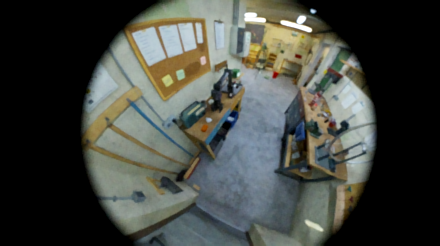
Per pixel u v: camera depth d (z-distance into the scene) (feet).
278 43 10.539
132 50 0.896
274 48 11.457
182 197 2.597
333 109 3.592
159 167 2.676
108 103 0.918
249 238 2.504
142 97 1.456
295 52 10.307
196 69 2.489
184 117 2.506
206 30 1.930
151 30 0.927
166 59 1.542
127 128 1.404
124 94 1.100
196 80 2.778
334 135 2.701
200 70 2.659
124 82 1.049
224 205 3.825
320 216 2.027
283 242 1.926
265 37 10.679
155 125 1.881
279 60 12.619
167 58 1.549
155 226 1.227
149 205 1.263
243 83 10.565
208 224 2.636
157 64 1.430
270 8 3.167
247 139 6.000
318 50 6.065
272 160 5.154
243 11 2.675
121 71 0.916
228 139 5.990
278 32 9.211
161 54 1.382
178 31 1.364
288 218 3.278
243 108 7.789
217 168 4.901
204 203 3.848
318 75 5.818
